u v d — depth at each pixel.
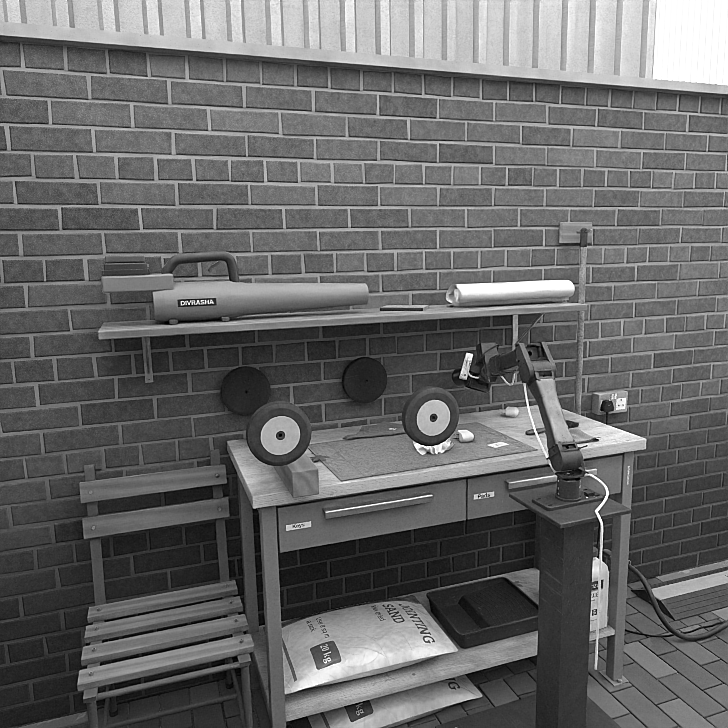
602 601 2.149
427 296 2.296
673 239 2.631
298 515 1.709
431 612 2.293
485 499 1.904
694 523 2.929
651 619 2.564
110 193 1.898
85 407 1.966
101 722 2.058
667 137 2.542
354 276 2.193
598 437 2.023
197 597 1.960
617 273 2.564
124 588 2.091
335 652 1.922
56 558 2.006
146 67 1.880
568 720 1.763
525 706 2.071
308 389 2.199
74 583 2.037
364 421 2.289
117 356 1.975
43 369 1.910
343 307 2.198
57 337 1.910
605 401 2.572
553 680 1.751
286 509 1.695
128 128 1.891
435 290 2.309
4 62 1.758
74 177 1.861
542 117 2.342
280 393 2.169
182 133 1.940
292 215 2.090
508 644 2.098
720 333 2.798
